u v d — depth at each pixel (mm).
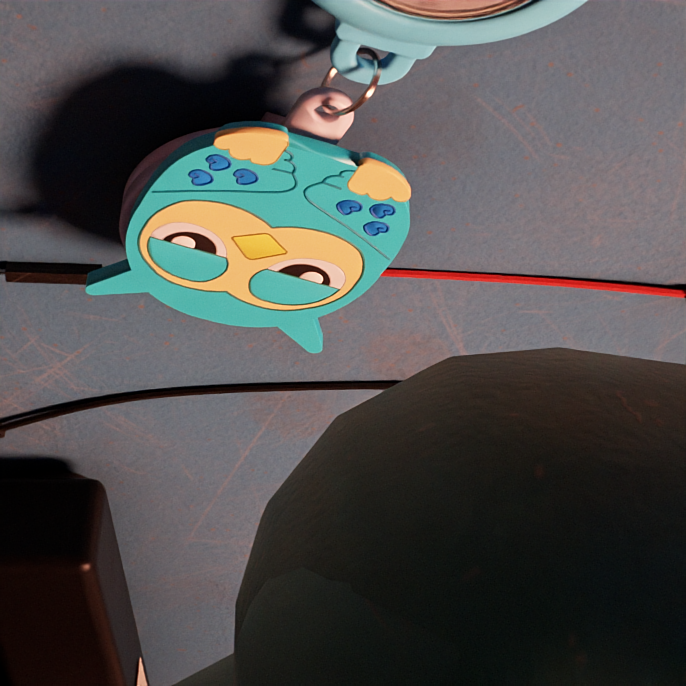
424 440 53
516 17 217
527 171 254
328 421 303
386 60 228
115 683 330
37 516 303
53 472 315
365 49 230
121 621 327
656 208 260
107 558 311
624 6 228
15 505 304
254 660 53
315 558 53
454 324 282
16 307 279
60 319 281
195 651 370
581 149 250
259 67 238
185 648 369
